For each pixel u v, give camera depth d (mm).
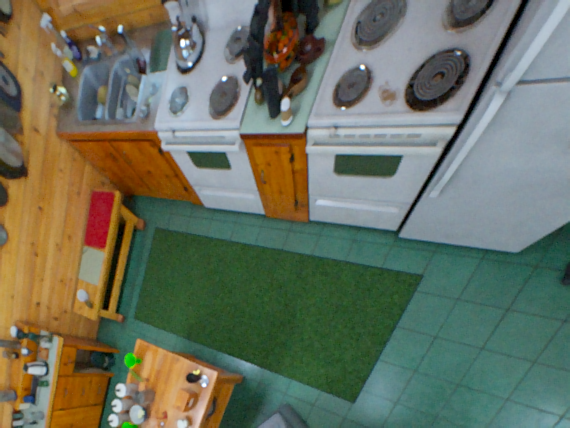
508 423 1709
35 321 2683
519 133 956
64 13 1776
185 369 1820
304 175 1632
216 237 2519
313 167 1549
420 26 1067
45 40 1907
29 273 2450
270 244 2289
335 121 1237
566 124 883
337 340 2122
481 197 1268
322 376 2206
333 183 1617
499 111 914
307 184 1710
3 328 2450
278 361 2367
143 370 2006
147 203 2852
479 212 1357
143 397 1975
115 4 1627
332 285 2094
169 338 2919
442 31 1039
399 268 1884
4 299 2359
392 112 1138
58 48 1985
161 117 1673
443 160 1263
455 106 1046
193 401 1809
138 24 1693
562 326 1552
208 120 1527
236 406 2623
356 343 2061
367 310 2001
